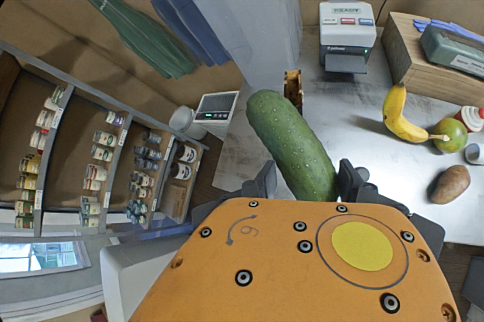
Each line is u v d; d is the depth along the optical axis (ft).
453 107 0.516
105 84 2.612
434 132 0.548
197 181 4.928
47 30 0.967
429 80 0.523
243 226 0.176
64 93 1.246
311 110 1.052
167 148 3.440
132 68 2.872
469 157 0.402
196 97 4.070
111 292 1.690
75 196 2.360
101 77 2.463
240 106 1.345
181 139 5.461
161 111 4.431
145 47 2.005
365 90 0.890
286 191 1.001
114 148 2.335
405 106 0.728
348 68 0.841
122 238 6.571
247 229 0.170
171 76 3.011
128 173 3.747
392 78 0.784
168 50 2.064
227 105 3.027
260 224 0.175
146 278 2.113
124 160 3.576
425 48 0.428
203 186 4.771
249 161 1.174
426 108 0.642
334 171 0.350
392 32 0.649
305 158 0.345
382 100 0.819
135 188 3.160
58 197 1.969
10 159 0.971
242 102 1.347
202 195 4.707
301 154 0.349
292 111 0.385
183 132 4.465
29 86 1.083
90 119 2.505
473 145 0.366
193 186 4.956
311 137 0.364
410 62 0.525
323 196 0.331
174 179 4.905
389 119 0.638
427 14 0.488
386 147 0.762
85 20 1.239
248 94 1.342
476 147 0.343
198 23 1.503
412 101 0.703
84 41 1.741
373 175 0.772
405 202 0.636
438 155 0.564
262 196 0.349
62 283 2.349
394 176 0.704
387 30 0.714
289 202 0.216
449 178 0.437
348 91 0.950
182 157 4.184
